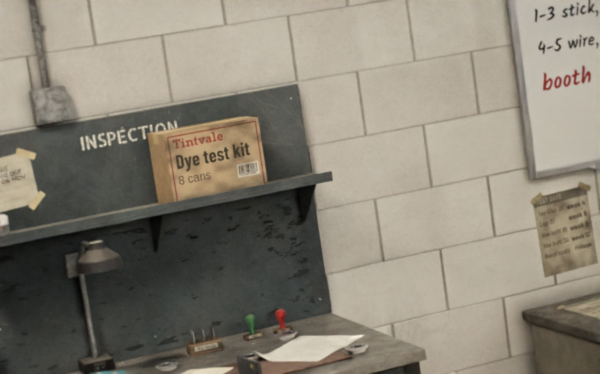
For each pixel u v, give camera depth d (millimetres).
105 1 4475
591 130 5099
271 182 4627
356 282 4836
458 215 4953
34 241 4423
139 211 4350
